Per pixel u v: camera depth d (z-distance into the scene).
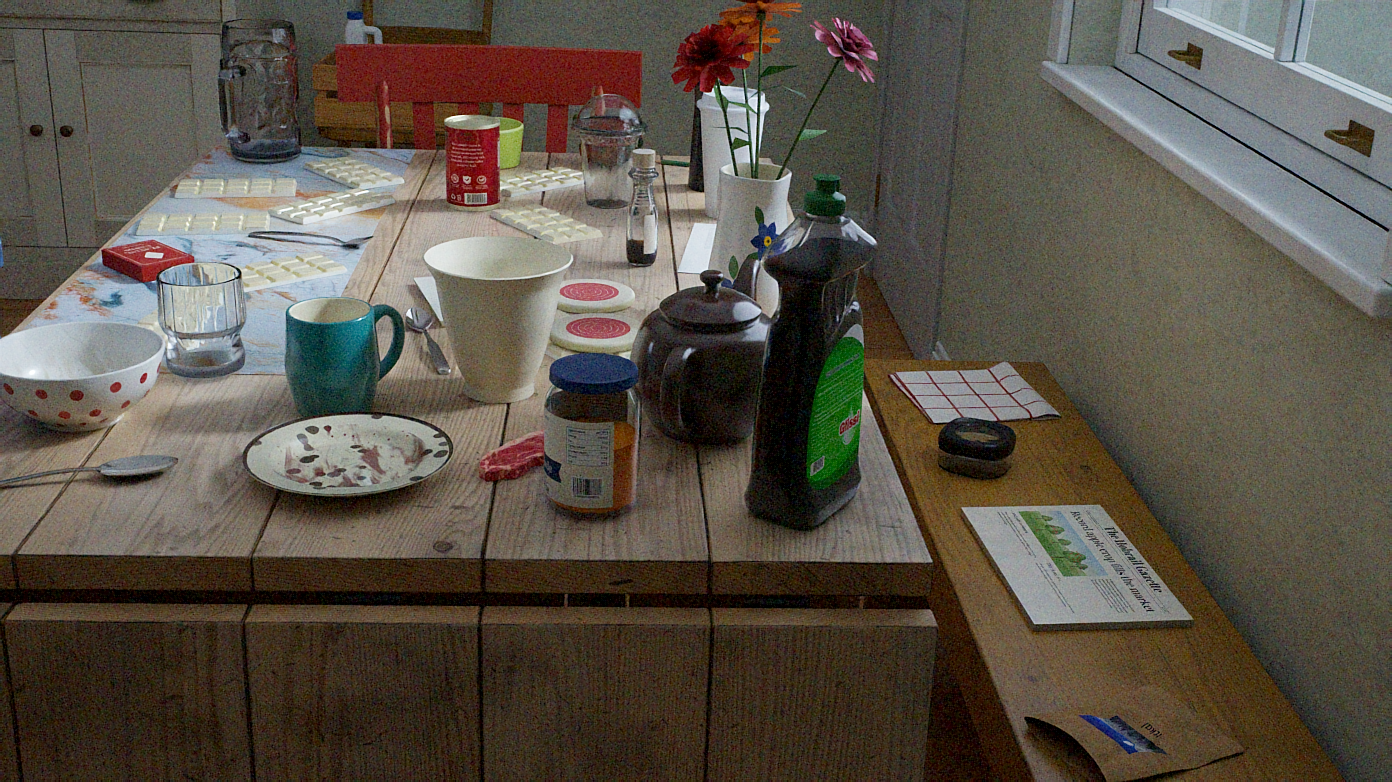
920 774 1.216
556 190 2.201
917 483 2.054
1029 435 2.220
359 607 1.170
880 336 3.965
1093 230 2.414
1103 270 2.362
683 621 1.167
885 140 4.245
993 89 3.054
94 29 3.761
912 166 3.866
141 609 1.155
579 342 1.570
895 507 1.283
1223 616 1.753
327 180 2.202
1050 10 2.668
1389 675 1.488
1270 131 1.964
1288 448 1.715
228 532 1.198
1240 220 1.768
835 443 1.243
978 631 1.702
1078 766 1.473
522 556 1.179
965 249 3.271
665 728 1.190
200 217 1.974
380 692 1.168
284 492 1.267
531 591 1.185
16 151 3.868
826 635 1.171
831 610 1.192
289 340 1.383
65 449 1.329
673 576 1.187
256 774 1.186
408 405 1.447
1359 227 1.659
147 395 1.446
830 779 1.213
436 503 1.258
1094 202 2.411
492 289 1.387
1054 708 1.565
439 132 3.894
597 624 1.159
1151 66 2.392
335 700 1.168
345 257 1.866
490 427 1.406
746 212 1.609
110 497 1.247
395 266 1.843
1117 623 1.715
